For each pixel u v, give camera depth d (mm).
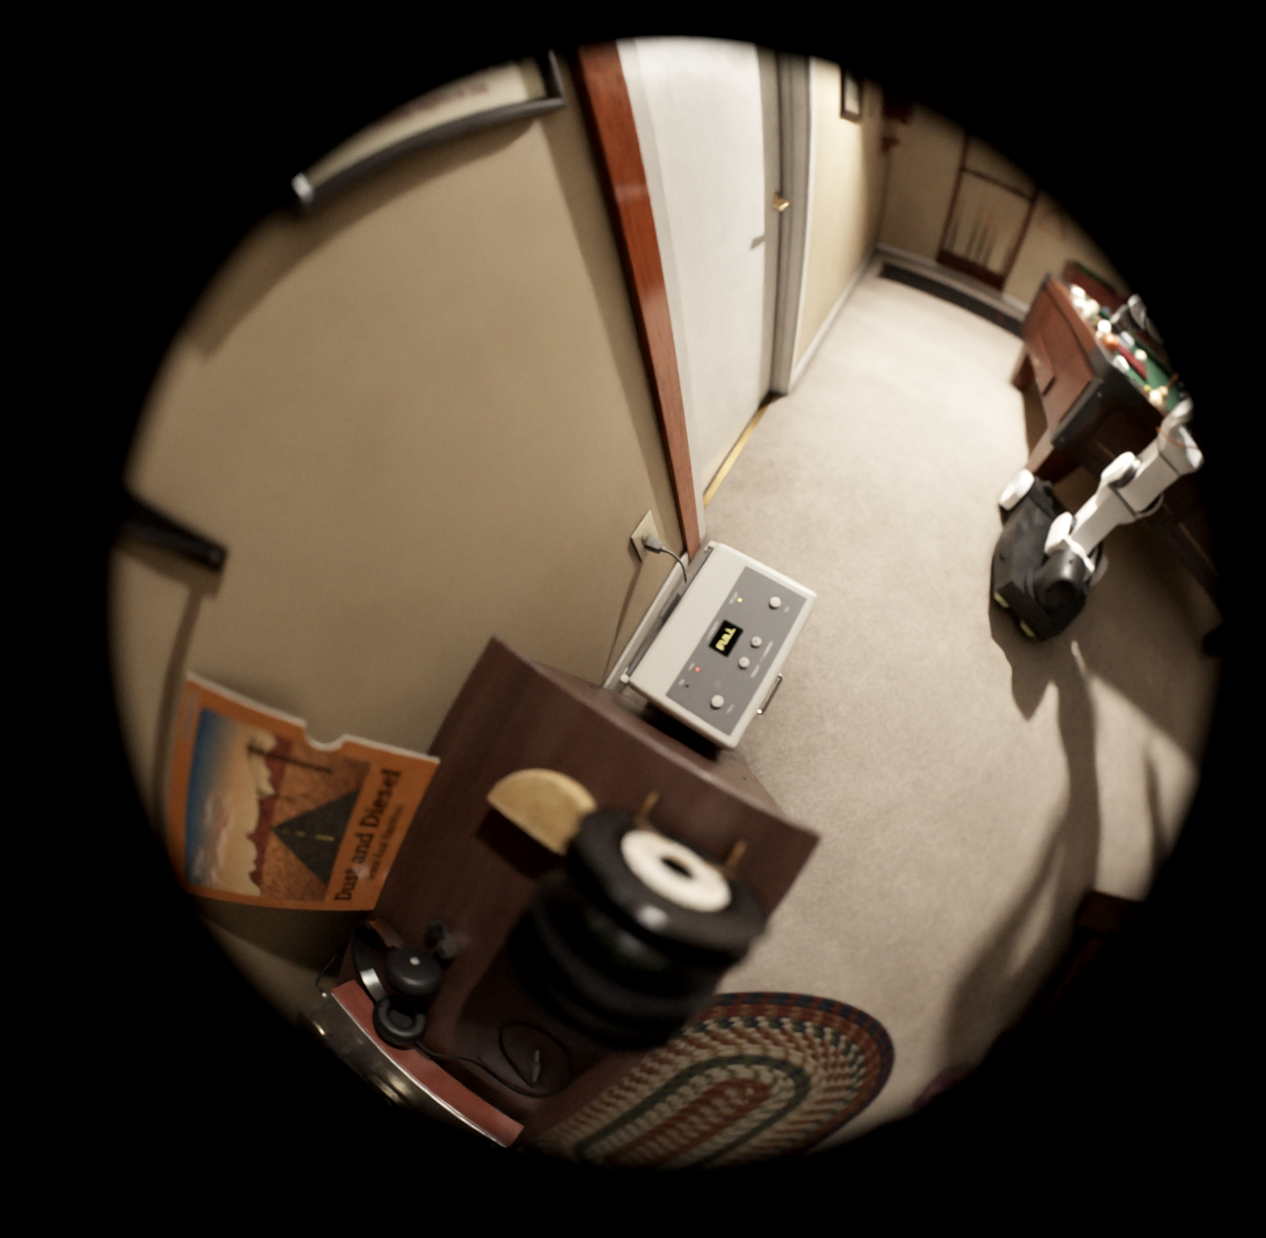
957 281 1922
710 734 585
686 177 399
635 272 377
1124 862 484
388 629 347
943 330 1619
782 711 1064
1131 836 516
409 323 210
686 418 745
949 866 778
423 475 311
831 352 1599
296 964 223
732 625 639
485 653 420
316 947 277
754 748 1040
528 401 386
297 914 249
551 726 378
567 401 443
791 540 1251
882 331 1643
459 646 472
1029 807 764
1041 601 818
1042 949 502
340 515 244
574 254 302
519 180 185
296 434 174
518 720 385
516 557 508
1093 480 1095
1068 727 811
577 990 153
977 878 731
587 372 443
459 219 176
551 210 237
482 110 91
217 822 140
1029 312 973
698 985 179
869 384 1480
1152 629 774
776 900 281
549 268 290
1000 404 1345
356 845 290
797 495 1311
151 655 91
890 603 1116
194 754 128
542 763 365
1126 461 461
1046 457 926
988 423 1310
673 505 949
